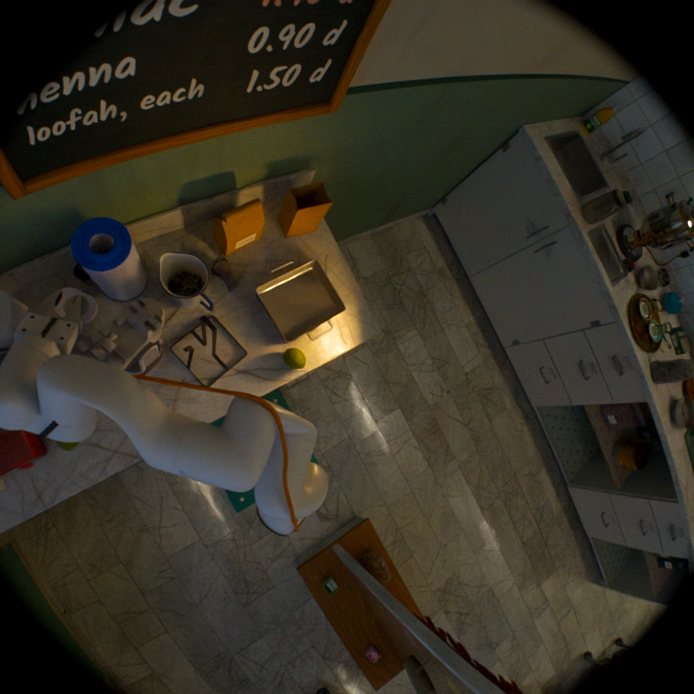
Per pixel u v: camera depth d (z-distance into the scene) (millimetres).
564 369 1987
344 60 674
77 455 834
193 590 1565
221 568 1626
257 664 1599
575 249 1632
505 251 1979
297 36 562
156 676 1428
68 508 1439
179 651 1491
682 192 1517
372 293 2138
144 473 1578
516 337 2189
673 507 1684
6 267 741
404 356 2149
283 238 1115
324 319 1119
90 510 1471
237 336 1021
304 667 1672
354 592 1707
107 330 678
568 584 2357
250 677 1575
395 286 2202
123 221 853
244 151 841
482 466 2227
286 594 1708
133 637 1434
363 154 1155
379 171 1351
